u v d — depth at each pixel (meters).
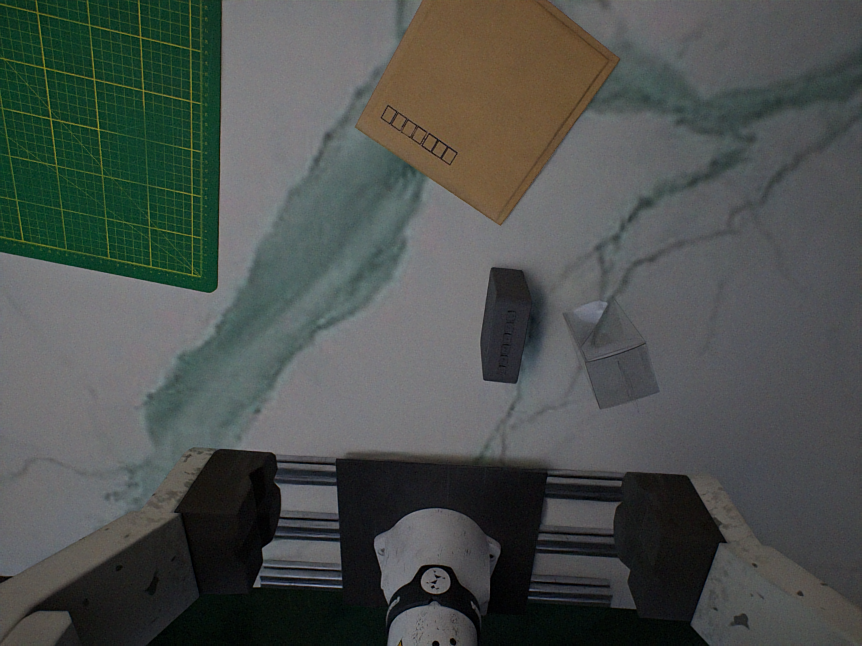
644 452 0.734
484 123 0.550
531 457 0.744
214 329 0.673
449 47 0.521
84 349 0.692
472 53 0.523
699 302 0.635
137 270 0.639
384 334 0.668
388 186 0.588
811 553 0.803
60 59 0.543
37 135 0.576
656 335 0.656
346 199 0.596
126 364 0.700
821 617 0.065
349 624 2.262
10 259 0.641
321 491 0.785
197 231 0.616
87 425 0.746
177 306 0.661
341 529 0.767
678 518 0.081
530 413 0.713
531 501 0.732
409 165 0.578
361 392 0.707
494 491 0.726
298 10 0.518
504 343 0.553
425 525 0.724
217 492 0.082
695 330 0.652
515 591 0.810
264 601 2.216
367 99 0.551
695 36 0.517
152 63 0.541
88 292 0.657
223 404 0.723
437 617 0.609
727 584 0.077
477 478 0.718
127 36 0.531
